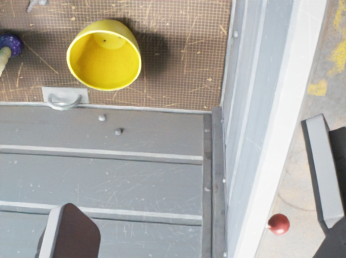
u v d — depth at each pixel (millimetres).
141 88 771
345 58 1271
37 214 678
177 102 784
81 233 178
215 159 709
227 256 589
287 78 339
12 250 642
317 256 103
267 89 388
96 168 727
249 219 473
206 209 671
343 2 1138
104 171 723
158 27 680
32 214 678
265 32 400
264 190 437
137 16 670
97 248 183
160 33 687
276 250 2042
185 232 650
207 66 722
